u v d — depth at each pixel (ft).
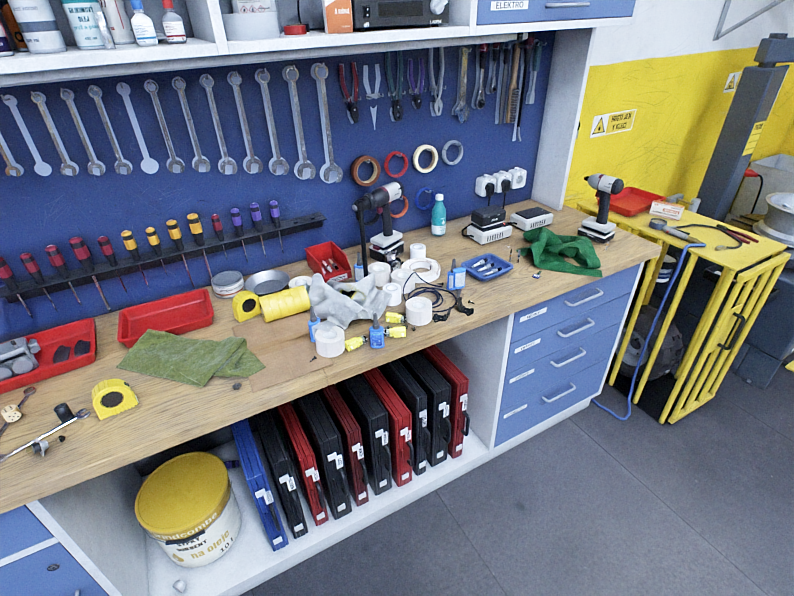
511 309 4.460
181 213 4.384
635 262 5.204
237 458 6.024
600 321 5.734
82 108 3.604
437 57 4.878
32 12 2.658
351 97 4.628
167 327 4.065
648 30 6.334
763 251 5.539
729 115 7.197
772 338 6.977
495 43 5.038
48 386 3.648
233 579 4.739
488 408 5.683
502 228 5.526
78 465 2.997
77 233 4.027
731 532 5.422
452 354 6.137
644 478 6.080
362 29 3.590
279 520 4.719
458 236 5.728
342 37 3.335
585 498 5.868
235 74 3.933
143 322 4.342
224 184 4.448
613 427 6.819
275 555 4.937
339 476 4.851
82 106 3.598
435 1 3.657
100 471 3.056
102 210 4.035
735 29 7.257
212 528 4.622
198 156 4.104
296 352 3.895
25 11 2.643
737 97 7.023
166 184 4.189
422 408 5.013
